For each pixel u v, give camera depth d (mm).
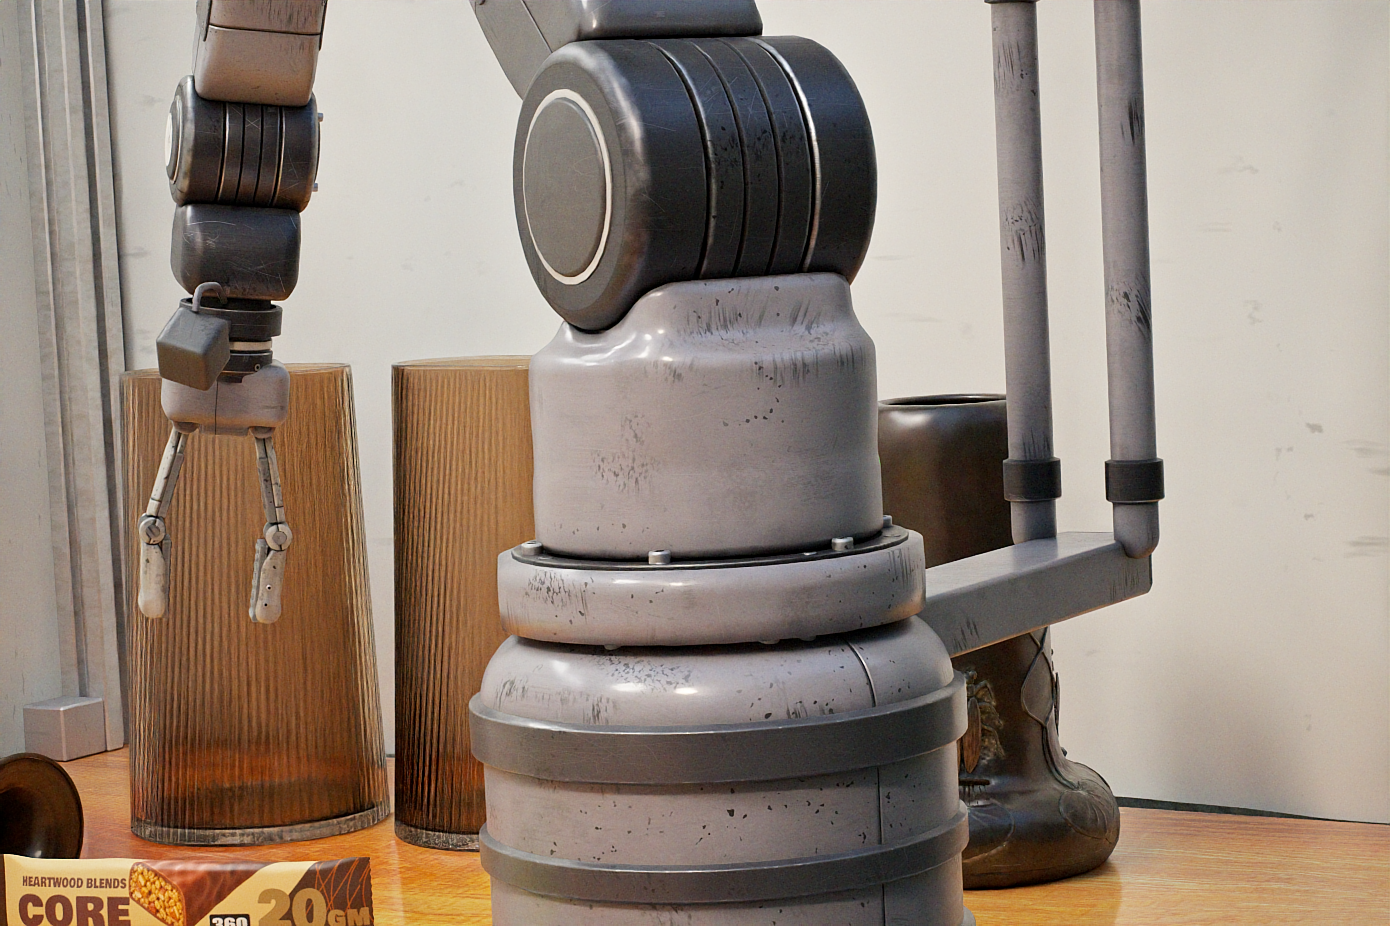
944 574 1180
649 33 1073
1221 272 1762
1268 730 1768
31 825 1658
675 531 1034
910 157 1838
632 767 1018
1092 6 1786
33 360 2153
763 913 1023
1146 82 1774
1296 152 1725
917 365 1848
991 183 1818
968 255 1827
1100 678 1830
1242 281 1755
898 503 1631
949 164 1827
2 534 2135
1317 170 1717
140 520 1459
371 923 1469
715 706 1017
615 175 1029
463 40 2007
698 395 1029
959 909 1083
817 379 1043
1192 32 1757
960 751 1625
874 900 1037
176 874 1485
